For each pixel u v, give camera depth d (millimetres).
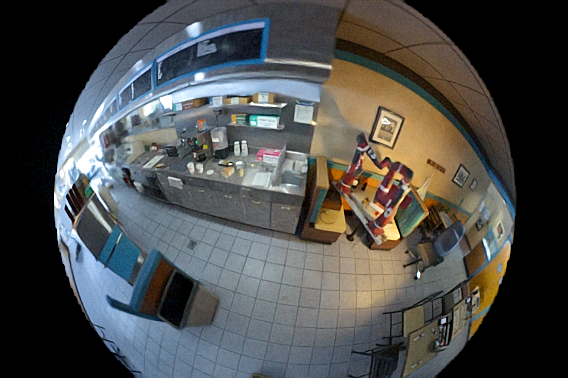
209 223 2203
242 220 2090
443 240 1408
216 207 1999
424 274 1650
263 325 1257
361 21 319
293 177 1787
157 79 684
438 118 990
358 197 1858
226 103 1409
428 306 1154
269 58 656
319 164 1727
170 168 1720
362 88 1195
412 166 1666
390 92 1100
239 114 1627
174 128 1908
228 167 1689
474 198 1362
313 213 1720
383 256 2005
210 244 1941
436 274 1582
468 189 1358
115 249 878
